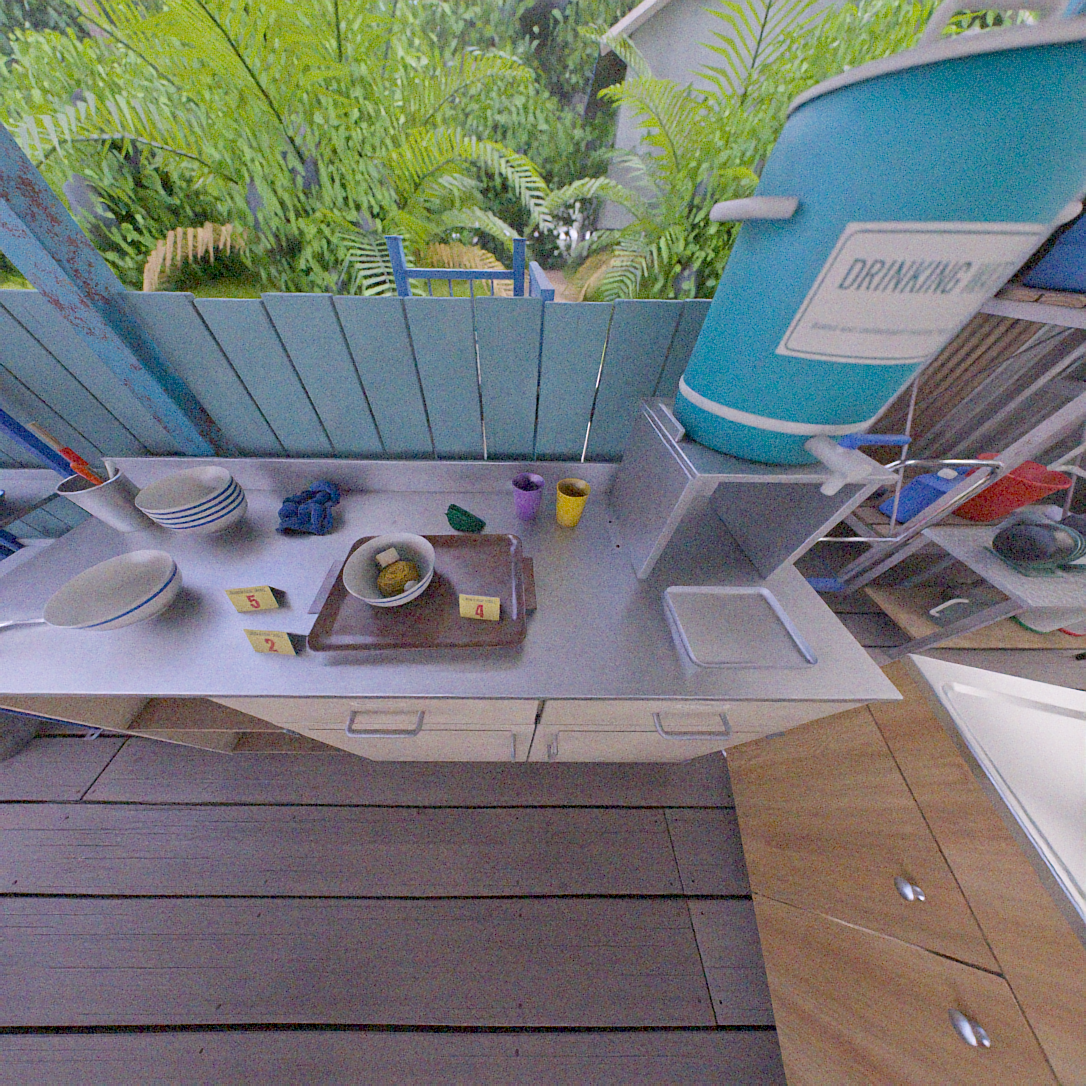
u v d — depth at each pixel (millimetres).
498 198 7396
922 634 1279
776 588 574
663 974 765
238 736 1042
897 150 229
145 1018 714
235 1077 665
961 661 1348
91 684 438
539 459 775
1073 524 982
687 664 470
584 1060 684
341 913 828
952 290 264
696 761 1080
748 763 892
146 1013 719
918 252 251
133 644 481
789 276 300
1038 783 426
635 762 1075
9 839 920
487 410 681
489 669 460
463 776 1040
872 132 233
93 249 510
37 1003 726
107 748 1083
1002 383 1539
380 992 742
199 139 3263
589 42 7983
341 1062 679
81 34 7817
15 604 529
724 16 3705
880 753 566
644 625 516
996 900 402
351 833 937
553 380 633
